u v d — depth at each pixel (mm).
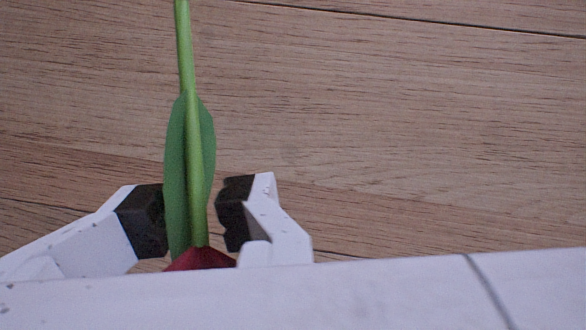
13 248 239
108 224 80
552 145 202
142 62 222
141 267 231
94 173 230
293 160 217
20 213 237
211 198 223
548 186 204
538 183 204
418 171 210
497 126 204
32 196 235
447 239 211
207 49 218
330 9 210
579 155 201
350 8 208
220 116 220
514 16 200
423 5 204
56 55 227
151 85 223
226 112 219
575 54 198
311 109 214
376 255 216
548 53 199
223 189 85
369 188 214
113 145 228
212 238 225
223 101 219
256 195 79
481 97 204
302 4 211
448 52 204
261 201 76
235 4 214
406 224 213
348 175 214
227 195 82
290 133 216
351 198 215
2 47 231
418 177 210
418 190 211
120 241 84
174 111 94
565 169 202
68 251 73
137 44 222
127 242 85
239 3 214
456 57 204
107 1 222
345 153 214
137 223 83
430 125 208
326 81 212
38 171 234
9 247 239
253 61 216
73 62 227
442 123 207
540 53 200
